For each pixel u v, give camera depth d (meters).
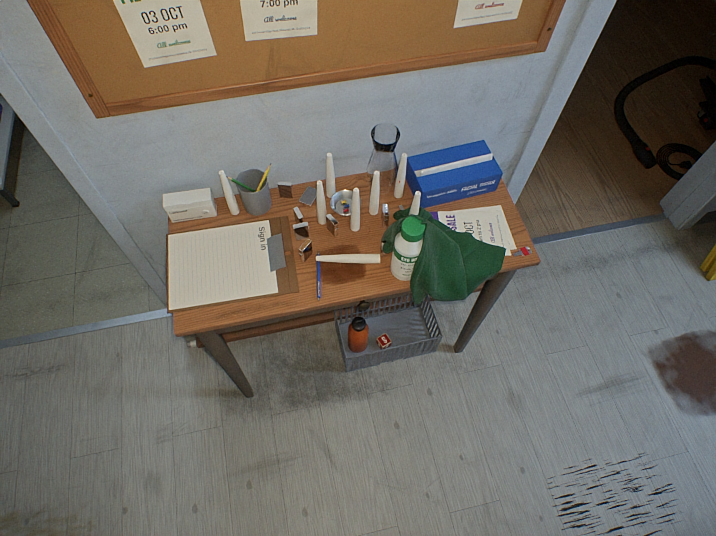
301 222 1.256
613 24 2.911
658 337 1.956
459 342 1.837
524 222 2.221
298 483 1.694
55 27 0.835
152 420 1.794
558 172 2.362
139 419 1.795
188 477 1.701
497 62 1.146
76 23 0.845
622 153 2.422
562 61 1.179
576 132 2.488
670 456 1.739
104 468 1.714
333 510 1.654
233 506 1.658
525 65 1.172
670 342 1.946
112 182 1.210
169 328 1.968
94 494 1.673
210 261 1.237
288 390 1.850
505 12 1.014
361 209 1.323
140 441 1.758
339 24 0.958
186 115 1.084
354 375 1.878
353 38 0.992
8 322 1.977
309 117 1.167
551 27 1.064
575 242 2.171
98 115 1.008
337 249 1.262
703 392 1.850
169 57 0.938
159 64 0.946
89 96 0.963
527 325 1.980
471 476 1.706
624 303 2.028
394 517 1.644
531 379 1.873
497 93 1.233
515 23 1.044
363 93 1.140
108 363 1.897
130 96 0.995
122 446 1.750
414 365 1.898
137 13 0.853
